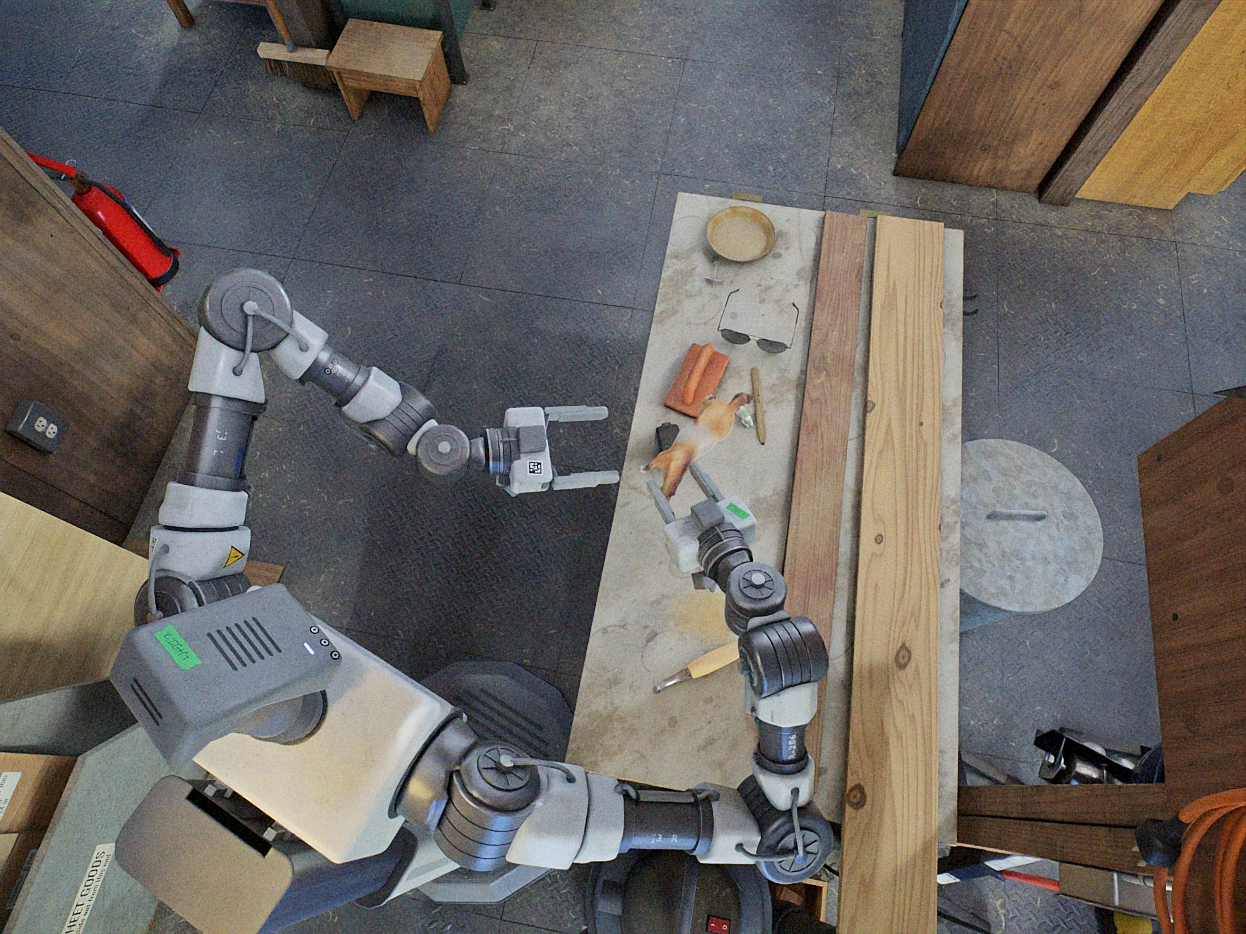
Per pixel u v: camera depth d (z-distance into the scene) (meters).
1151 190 2.691
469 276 2.677
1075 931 1.877
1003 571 1.708
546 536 2.296
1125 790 0.857
